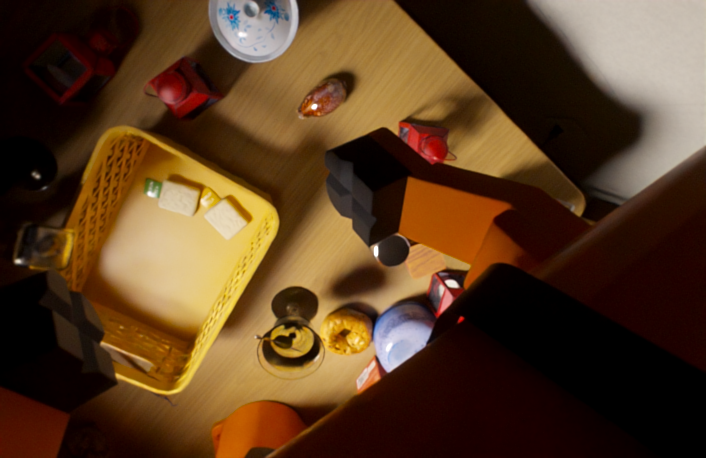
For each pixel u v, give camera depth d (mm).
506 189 69
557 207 66
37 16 462
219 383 648
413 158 76
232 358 636
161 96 414
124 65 488
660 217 55
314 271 602
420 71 527
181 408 657
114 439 663
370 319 639
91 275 565
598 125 873
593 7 582
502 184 70
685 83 578
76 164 518
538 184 595
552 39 724
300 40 500
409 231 84
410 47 516
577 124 933
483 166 577
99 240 542
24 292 56
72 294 67
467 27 931
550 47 750
